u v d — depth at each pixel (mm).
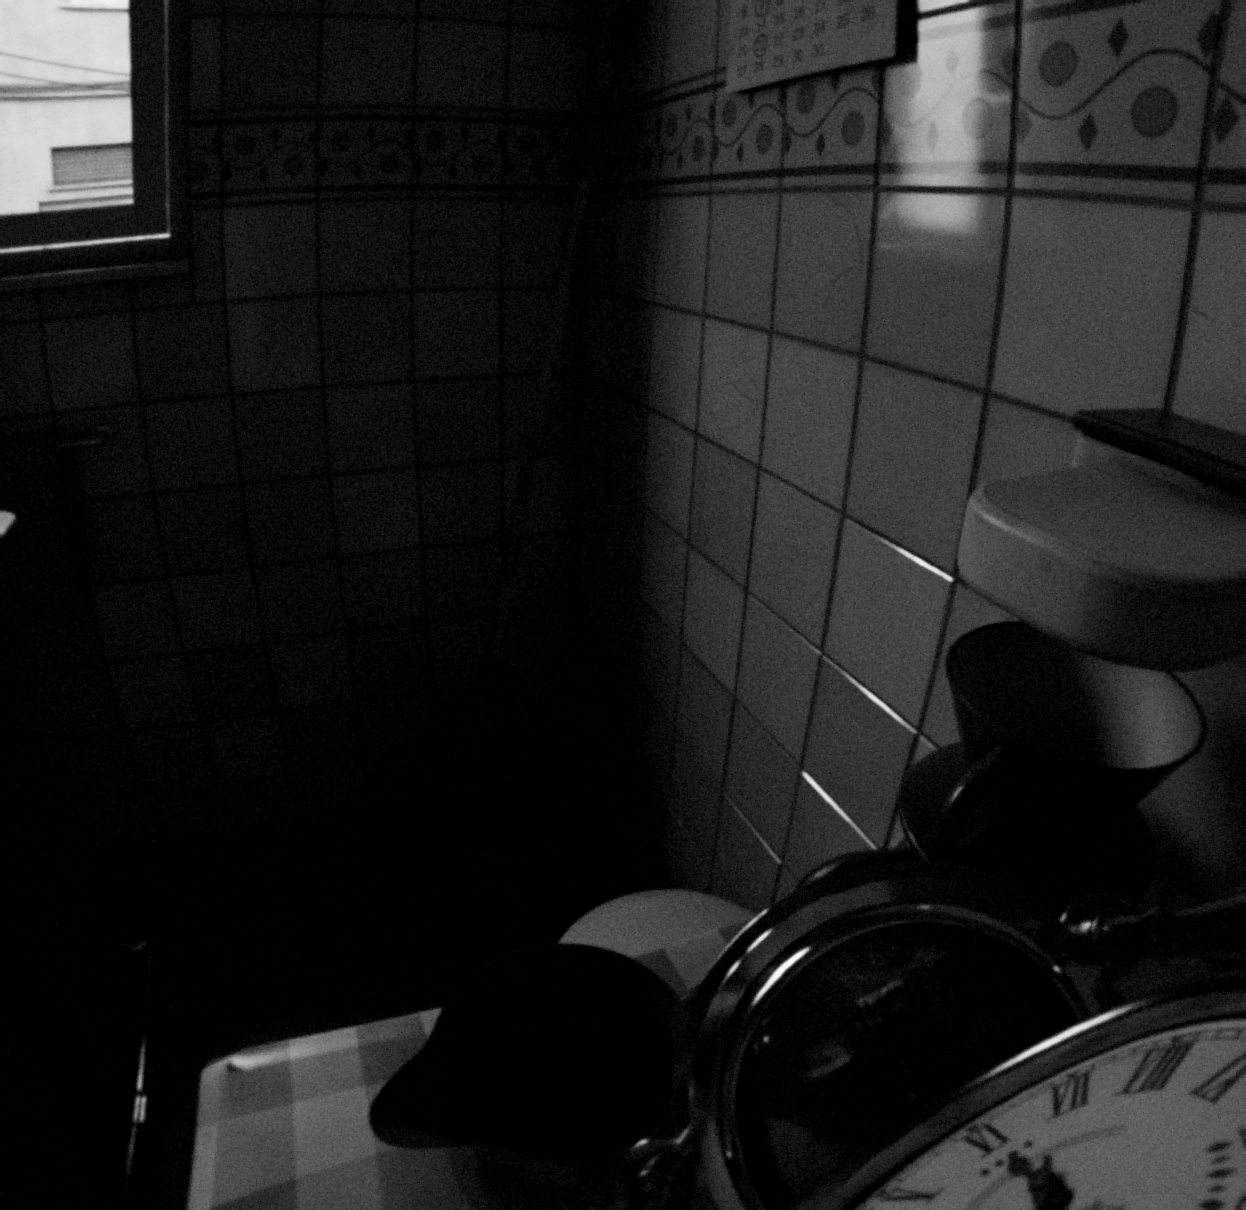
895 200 590
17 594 1002
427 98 1086
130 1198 750
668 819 1175
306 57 990
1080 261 436
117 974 789
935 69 519
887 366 633
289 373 1149
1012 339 501
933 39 513
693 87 867
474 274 1216
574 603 1502
